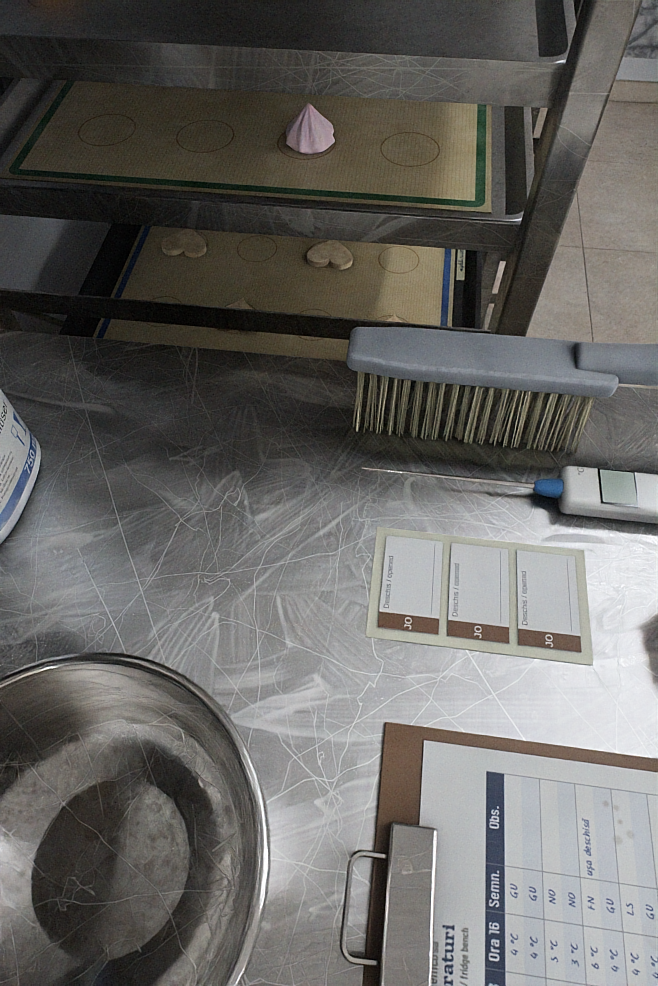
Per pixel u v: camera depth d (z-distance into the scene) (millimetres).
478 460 415
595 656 348
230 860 291
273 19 437
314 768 321
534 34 421
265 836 244
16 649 355
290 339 707
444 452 419
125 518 397
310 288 749
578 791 310
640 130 2069
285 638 356
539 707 335
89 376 457
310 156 528
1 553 385
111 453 422
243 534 390
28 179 517
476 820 304
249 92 581
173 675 276
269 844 244
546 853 297
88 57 394
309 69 382
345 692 340
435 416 413
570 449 419
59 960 280
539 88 374
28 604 368
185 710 294
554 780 313
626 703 335
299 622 360
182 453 422
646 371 367
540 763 317
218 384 452
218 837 299
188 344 706
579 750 321
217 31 429
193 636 357
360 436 427
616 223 1830
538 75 369
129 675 289
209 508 400
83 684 296
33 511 400
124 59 392
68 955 282
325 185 507
